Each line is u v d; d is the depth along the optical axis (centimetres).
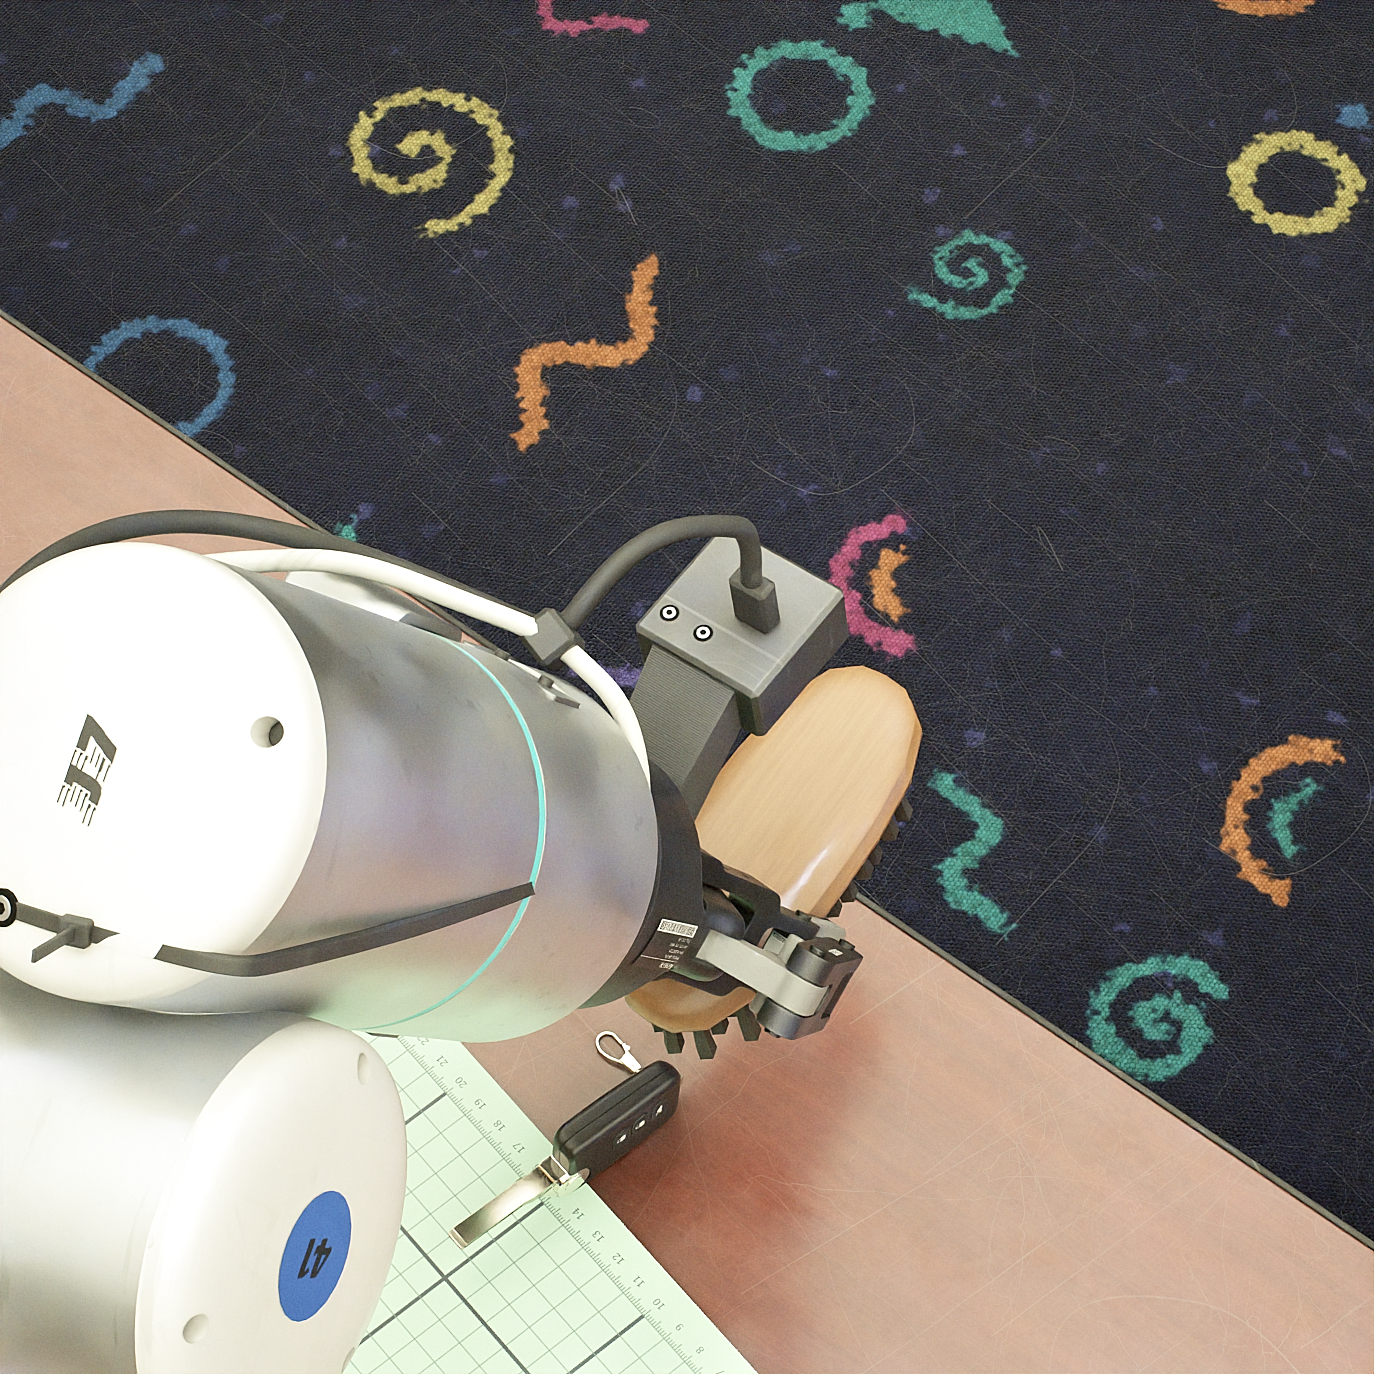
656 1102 111.4
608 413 236.6
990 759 223.8
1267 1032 214.7
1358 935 218.0
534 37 252.8
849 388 237.9
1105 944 217.5
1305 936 217.9
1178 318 241.2
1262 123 250.0
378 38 252.6
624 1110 110.6
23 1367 75.3
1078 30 254.0
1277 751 224.4
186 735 71.7
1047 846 220.8
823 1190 112.5
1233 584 230.6
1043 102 250.5
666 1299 110.3
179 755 71.7
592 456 234.8
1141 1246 111.7
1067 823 221.6
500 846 79.7
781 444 235.5
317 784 71.7
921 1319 110.4
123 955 71.9
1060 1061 114.9
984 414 237.0
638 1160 112.9
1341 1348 110.1
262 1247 74.4
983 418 236.8
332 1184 76.6
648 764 93.8
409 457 234.6
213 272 242.0
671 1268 111.1
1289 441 236.3
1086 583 230.5
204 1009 75.3
